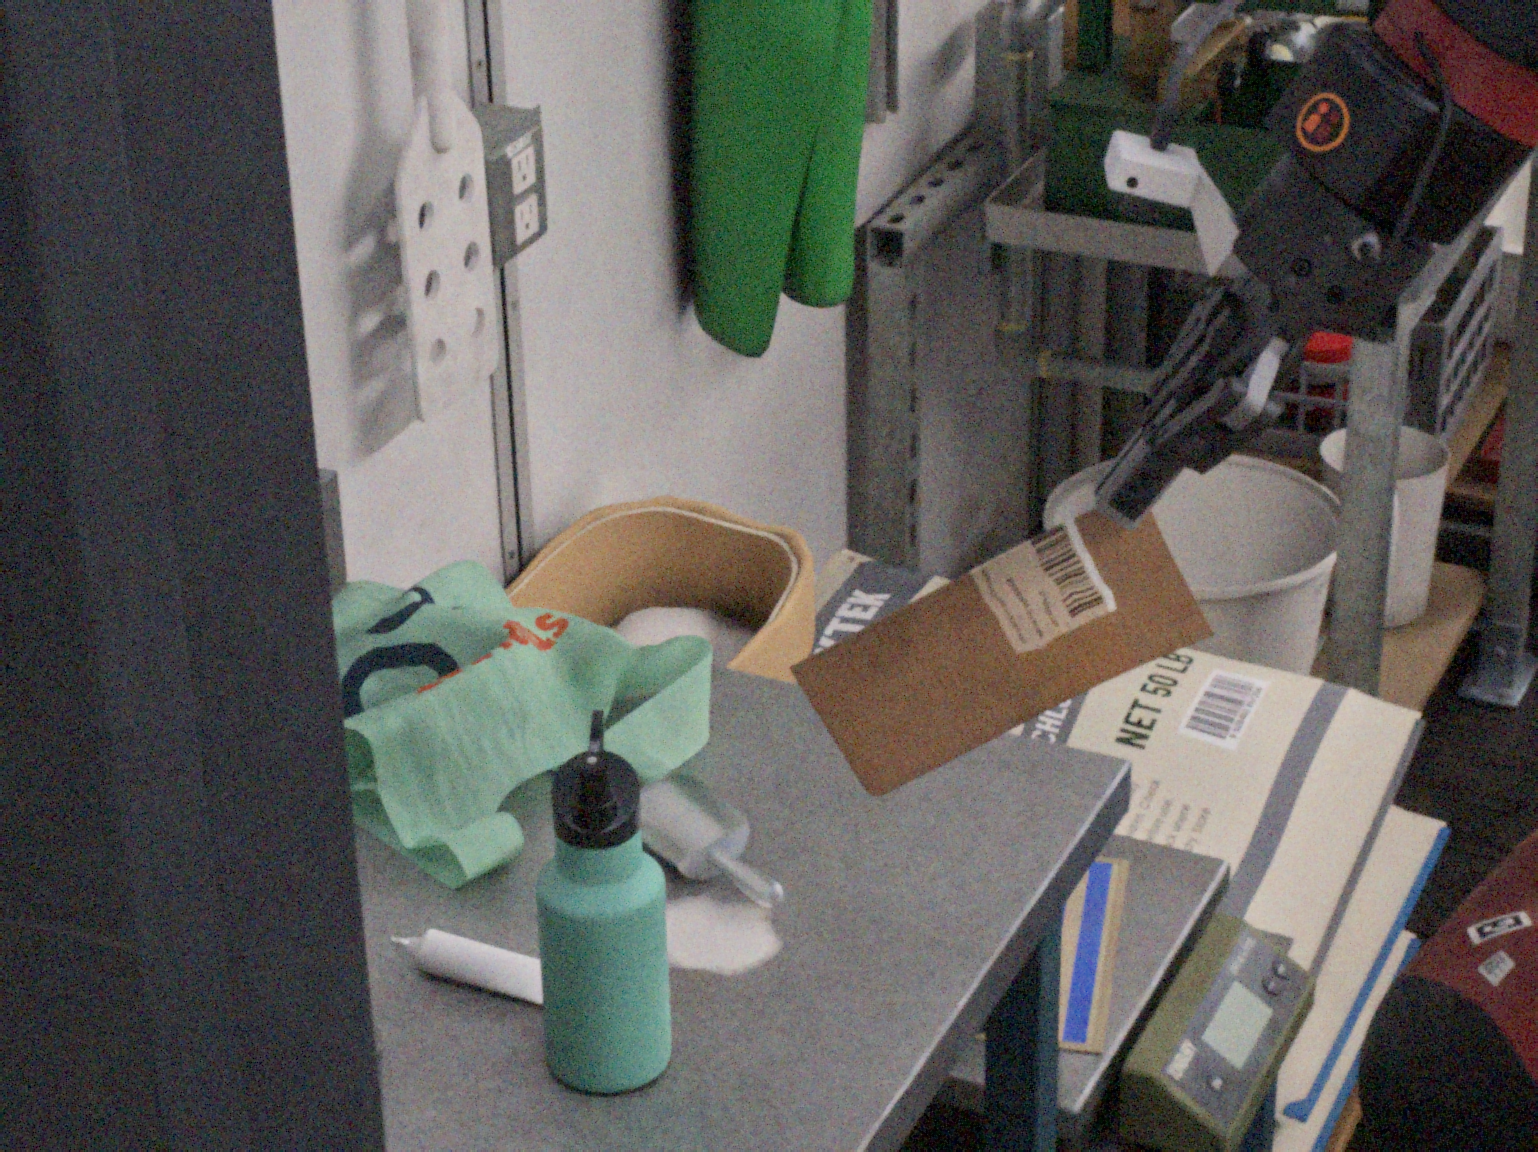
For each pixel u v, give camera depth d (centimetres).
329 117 217.9
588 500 265.5
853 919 184.9
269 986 38.3
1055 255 360.3
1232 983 234.4
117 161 30.2
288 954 38.5
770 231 263.0
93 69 29.6
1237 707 271.9
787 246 263.0
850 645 140.6
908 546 315.2
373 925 188.0
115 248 30.5
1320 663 347.4
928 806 195.0
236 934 37.3
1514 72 121.5
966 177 309.6
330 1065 40.0
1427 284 276.2
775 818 195.1
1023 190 300.6
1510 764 350.2
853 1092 170.5
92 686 31.7
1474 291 379.8
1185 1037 228.2
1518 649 364.5
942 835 192.0
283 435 36.1
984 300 342.2
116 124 30.1
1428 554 350.0
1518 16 120.3
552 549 256.1
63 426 30.3
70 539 30.9
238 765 36.6
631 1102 171.2
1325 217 126.0
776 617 243.3
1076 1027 228.6
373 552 235.0
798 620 247.5
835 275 269.3
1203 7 340.2
